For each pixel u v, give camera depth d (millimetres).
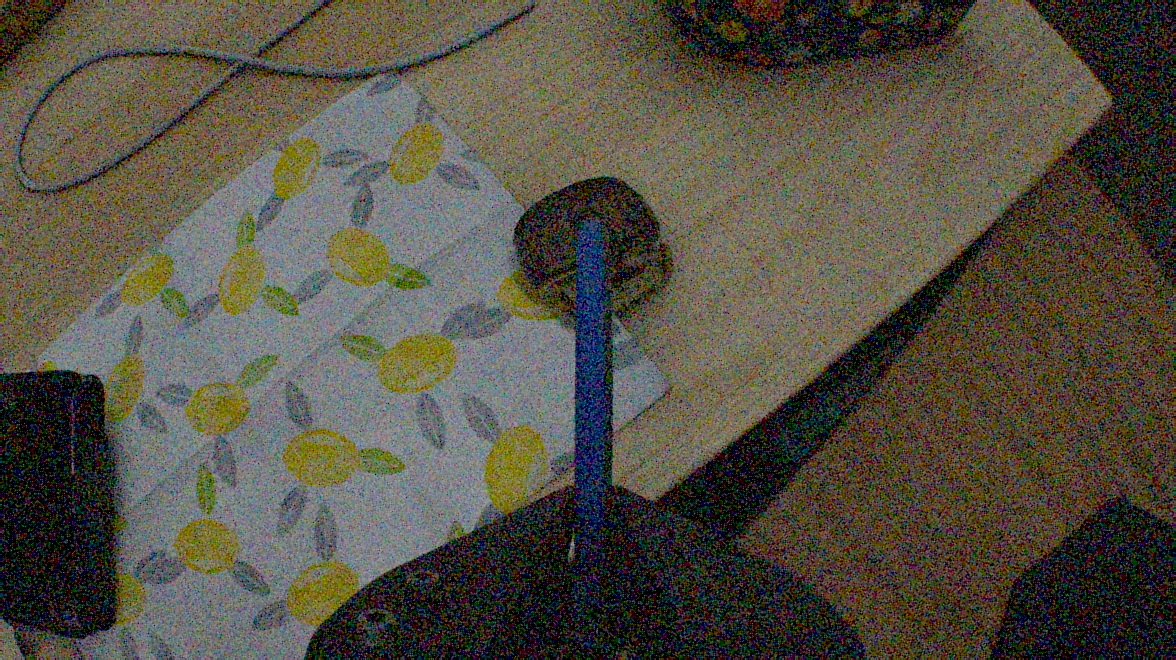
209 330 299
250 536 278
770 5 241
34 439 262
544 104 297
